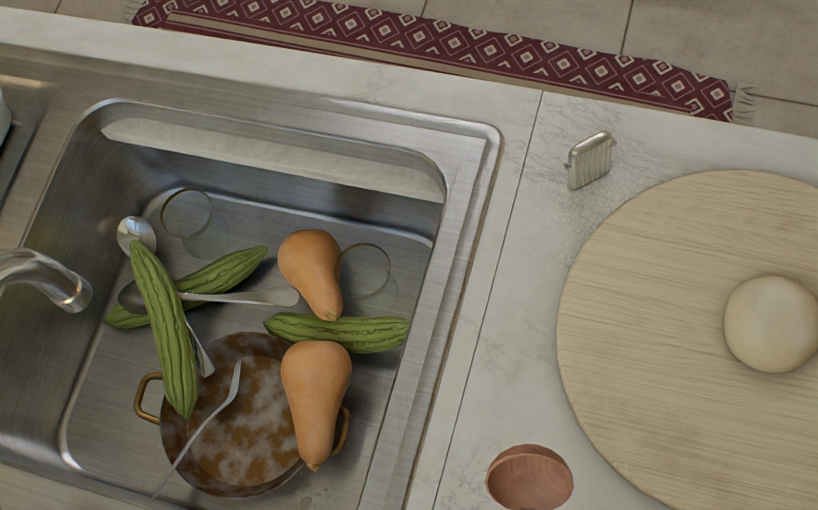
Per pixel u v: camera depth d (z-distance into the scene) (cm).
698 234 80.3
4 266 56.8
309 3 208.4
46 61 99.2
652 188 82.5
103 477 98.9
